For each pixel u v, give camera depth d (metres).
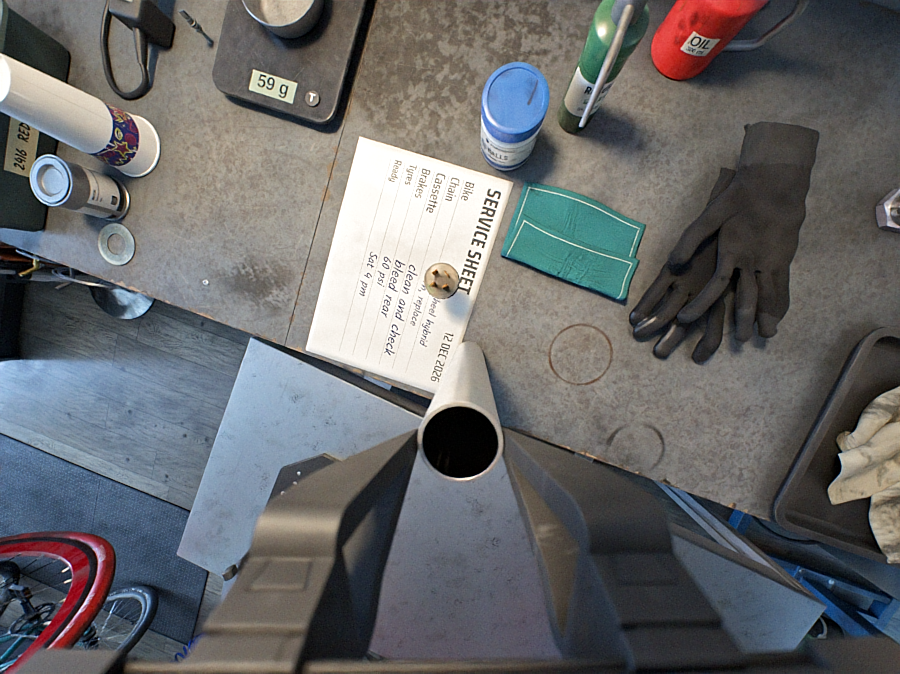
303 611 0.051
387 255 0.367
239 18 0.331
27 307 1.480
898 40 0.300
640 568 0.057
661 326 0.331
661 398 0.363
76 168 0.334
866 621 1.100
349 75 0.346
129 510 1.571
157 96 0.366
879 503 0.349
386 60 0.341
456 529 0.484
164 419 1.494
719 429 0.362
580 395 0.370
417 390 0.385
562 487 0.071
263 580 0.056
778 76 0.313
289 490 0.071
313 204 0.367
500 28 0.328
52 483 1.591
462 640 0.508
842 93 0.310
